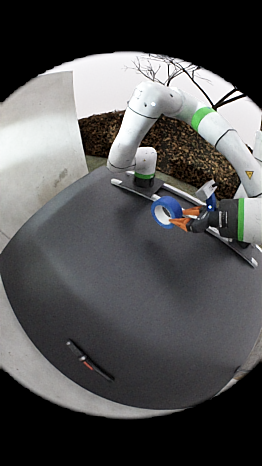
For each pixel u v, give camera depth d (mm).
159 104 139
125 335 308
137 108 166
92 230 556
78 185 791
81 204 664
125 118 221
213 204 215
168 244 510
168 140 1699
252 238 130
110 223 578
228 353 159
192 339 272
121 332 315
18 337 233
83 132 2525
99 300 382
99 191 730
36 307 334
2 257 448
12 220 1131
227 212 174
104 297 390
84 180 828
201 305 350
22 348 182
